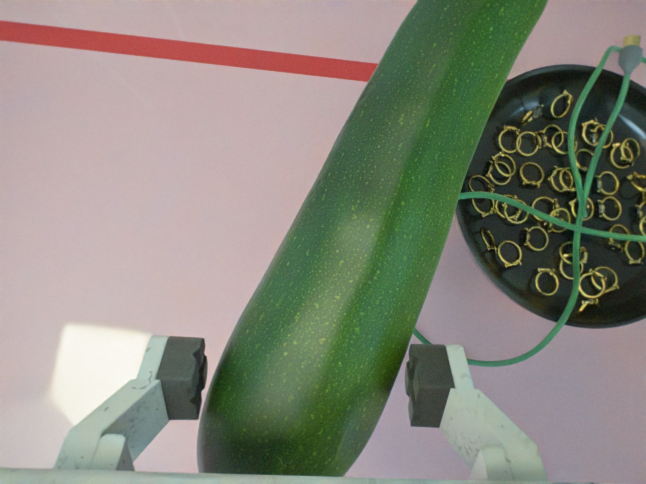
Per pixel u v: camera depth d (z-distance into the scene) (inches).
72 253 16.77
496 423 5.34
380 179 5.93
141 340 16.52
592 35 19.65
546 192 17.98
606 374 17.60
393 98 6.02
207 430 6.05
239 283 17.06
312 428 5.67
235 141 17.82
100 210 17.06
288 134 18.02
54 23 17.95
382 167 5.94
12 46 17.70
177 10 18.41
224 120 17.91
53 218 16.90
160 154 17.53
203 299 16.88
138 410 5.48
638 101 17.93
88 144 17.38
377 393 6.02
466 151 6.19
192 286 16.92
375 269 5.81
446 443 16.80
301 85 18.35
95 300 16.60
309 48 18.60
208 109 17.92
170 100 17.86
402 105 5.97
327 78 18.47
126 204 17.17
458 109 5.99
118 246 16.93
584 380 17.50
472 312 17.56
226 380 6.03
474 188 17.77
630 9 19.97
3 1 17.93
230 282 17.04
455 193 6.24
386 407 16.82
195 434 16.20
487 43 5.98
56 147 17.27
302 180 17.80
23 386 16.01
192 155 17.62
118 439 5.03
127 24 18.17
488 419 5.38
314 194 6.27
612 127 18.55
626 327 17.92
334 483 4.49
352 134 6.21
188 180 17.47
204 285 16.96
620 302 17.26
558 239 17.75
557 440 17.11
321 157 17.98
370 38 18.86
